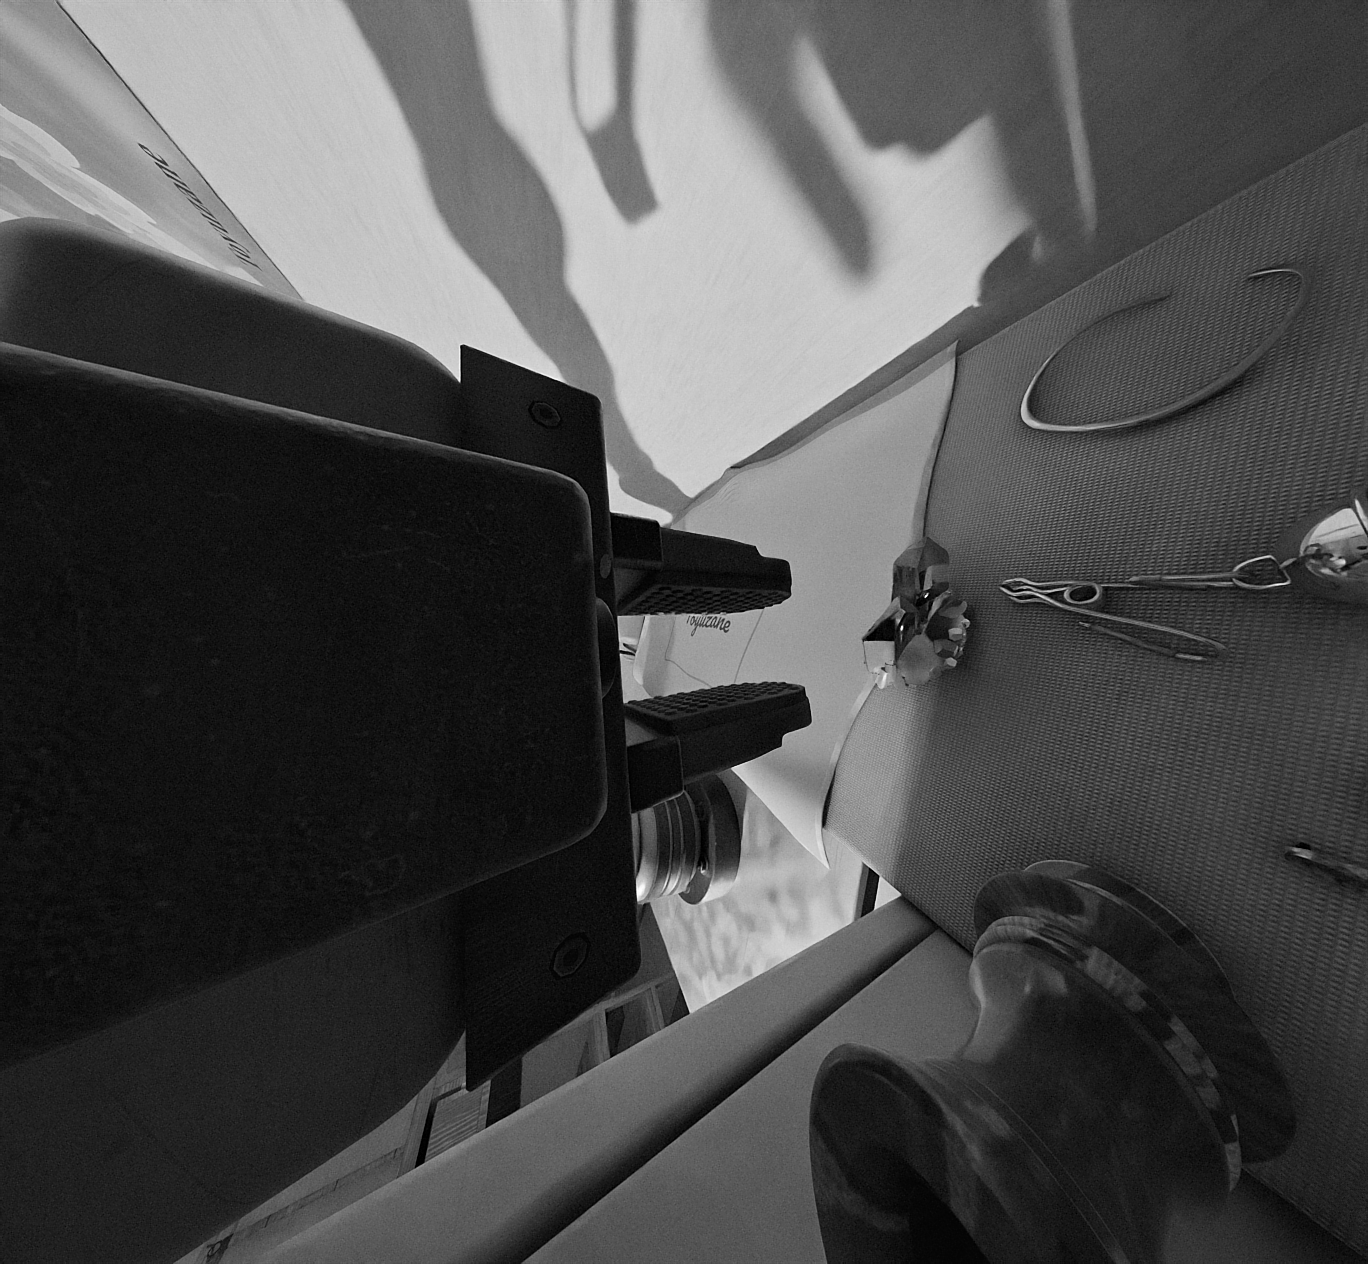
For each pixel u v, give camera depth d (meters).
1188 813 0.088
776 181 0.152
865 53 0.115
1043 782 0.113
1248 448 0.093
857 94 0.124
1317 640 0.079
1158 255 0.118
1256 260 0.099
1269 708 0.082
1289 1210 0.072
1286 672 0.081
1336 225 0.089
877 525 0.196
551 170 0.167
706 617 0.374
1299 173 0.096
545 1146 0.058
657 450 0.415
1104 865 0.098
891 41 0.112
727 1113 0.066
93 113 0.190
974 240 0.155
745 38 0.118
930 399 0.184
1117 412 0.118
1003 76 0.113
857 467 0.222
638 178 0.162
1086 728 0.107
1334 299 0.087
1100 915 0.072
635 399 0.328
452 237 0.213
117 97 0.180
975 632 0.141
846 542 0.215
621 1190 0.054
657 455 0.428
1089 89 0.112
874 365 0.230
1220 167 0.120
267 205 0.221
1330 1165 0.066
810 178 0.148
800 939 0.309
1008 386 0.152
